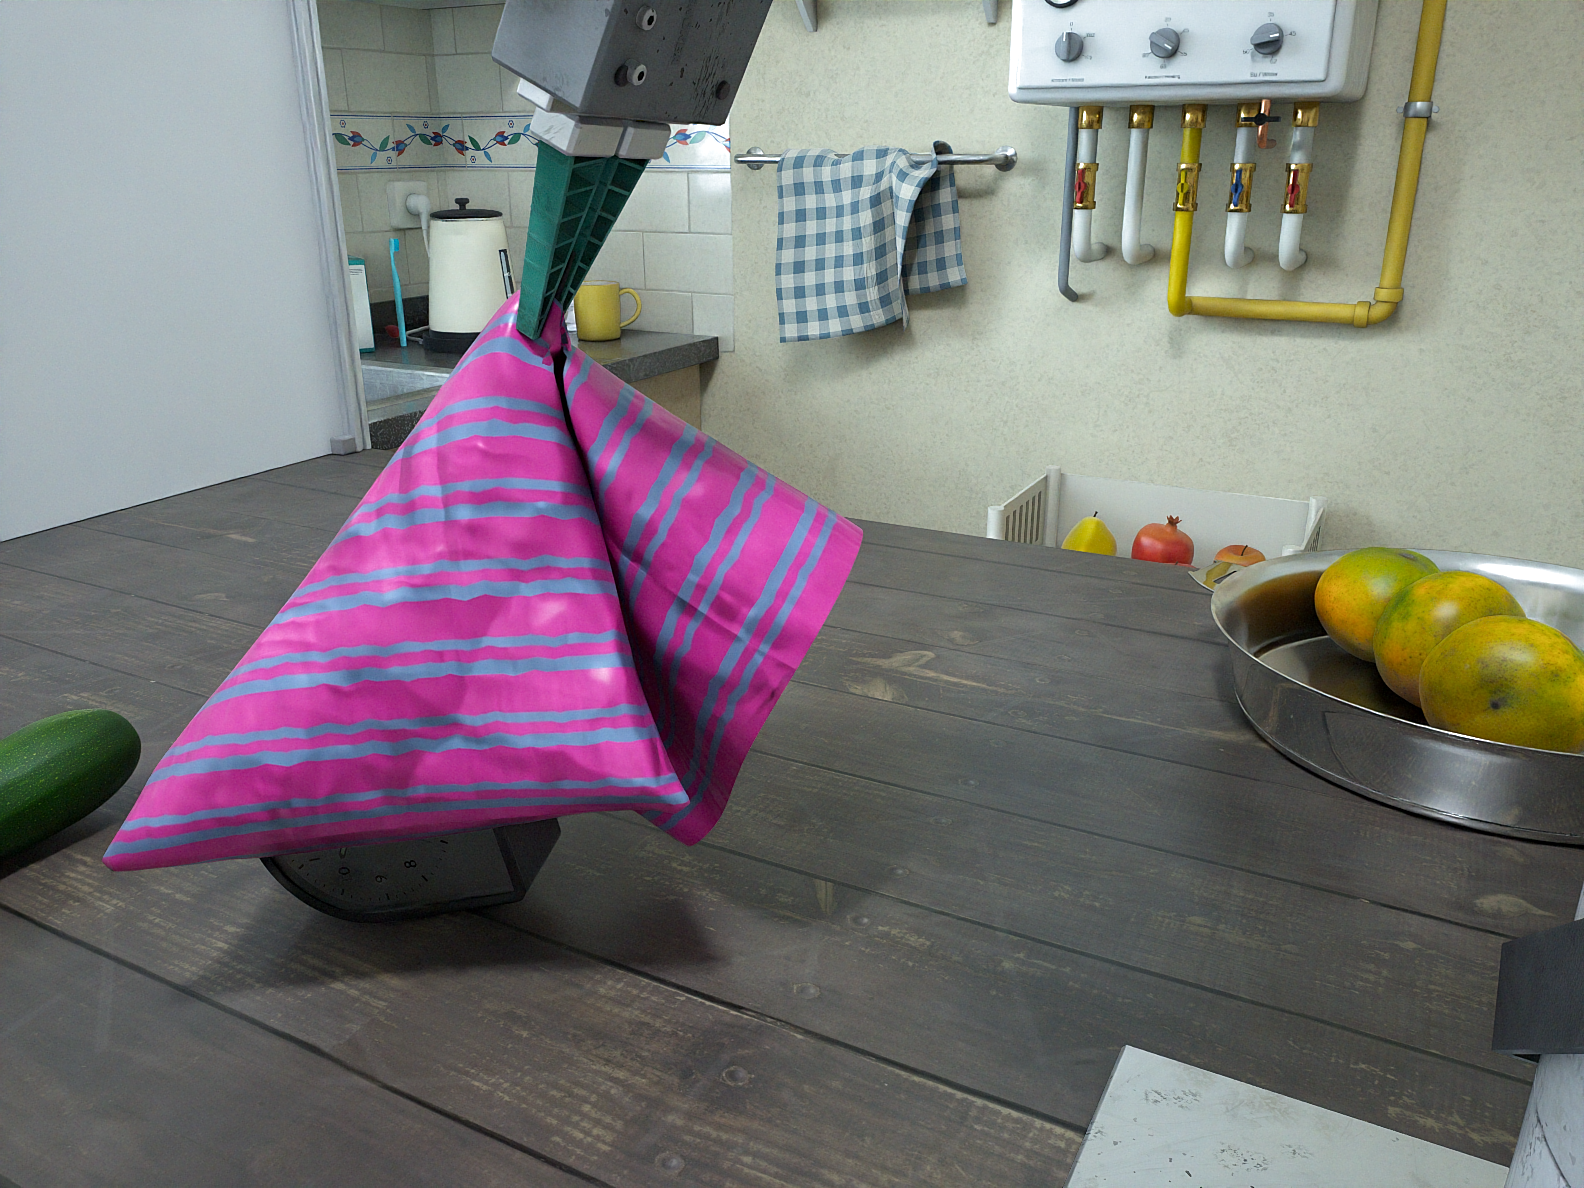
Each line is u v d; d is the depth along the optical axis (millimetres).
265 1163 400
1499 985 229
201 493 1173
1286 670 754
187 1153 404
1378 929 515
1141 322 1862
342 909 523
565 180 384
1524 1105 421
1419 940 508
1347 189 1678
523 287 415
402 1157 402
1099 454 1955
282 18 1185
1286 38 1397
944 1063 441
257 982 486
